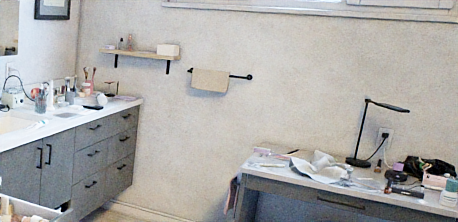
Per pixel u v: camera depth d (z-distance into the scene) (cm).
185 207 353.9
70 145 276.3
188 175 347.9
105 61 363.8
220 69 322.0
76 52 373.8
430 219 224.5
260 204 325.9
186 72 334.1
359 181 250.2
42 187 258.2
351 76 284.5
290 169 263.1
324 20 285.9
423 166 263.8
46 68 341.8
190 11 324.6
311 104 298.2
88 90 346.9
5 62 300.9
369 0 274.7
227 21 313.8
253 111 316.5
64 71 363.6
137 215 374.2
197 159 342.2
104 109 305.7
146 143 359.8
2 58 297.7
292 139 307.7
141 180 367.9
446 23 257.5
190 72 325.8
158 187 361.8
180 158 348.5
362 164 274.9
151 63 345.7
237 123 323.2
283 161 277.5
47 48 338.2
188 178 348.4
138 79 353.1
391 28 270.2
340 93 289.1
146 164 363.2
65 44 357.8
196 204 349.1
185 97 337.9
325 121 296.1
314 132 300.4
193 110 336.8
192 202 350.4
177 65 336.3
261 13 302.6
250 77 312.8
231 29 313.5
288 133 308.2
